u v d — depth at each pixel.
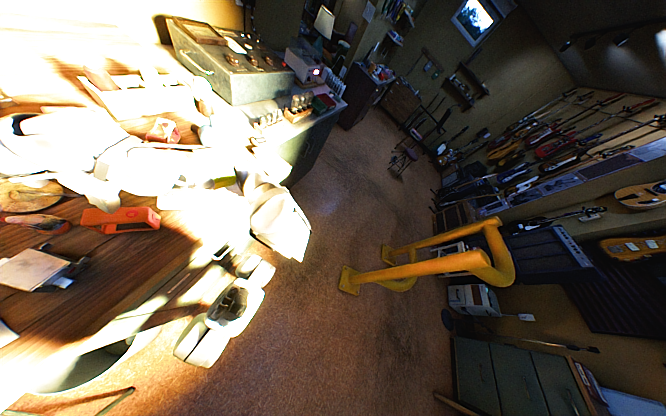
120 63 0.392
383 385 1.187
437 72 3.476
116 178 0.165
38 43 0.322
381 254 1.798
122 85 0.318
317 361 1.047
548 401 1.030
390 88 3.793
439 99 3.820
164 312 0.509
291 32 0.947
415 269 0.833
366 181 2.328
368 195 2.195
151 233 0.283
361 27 1.713
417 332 1.573
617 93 2.218
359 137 2.871
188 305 0.717
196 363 0.366
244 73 0.511
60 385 0.473
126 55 0.410
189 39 0.456
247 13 0.689
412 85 3.860
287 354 0.985
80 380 0.504
